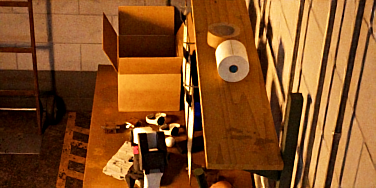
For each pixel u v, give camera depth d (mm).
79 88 4878
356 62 1579
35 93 4542
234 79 2462
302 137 2111
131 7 3578
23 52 4391
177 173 3032
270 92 2672
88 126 4824
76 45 4705
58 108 4955
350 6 1635
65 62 4768
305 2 2100
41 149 4598
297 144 2188
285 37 2398
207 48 2651
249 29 2788
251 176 3117
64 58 4752
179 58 3189
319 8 1927
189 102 2512
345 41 1671
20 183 4318
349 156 1621
